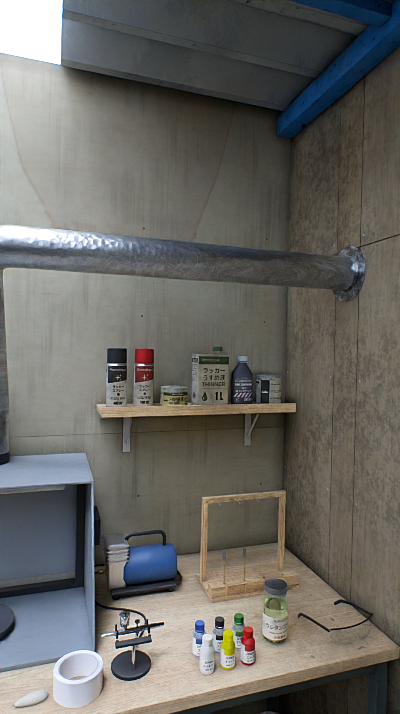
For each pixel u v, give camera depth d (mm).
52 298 1426
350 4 1059
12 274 1388
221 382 1493
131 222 1498
